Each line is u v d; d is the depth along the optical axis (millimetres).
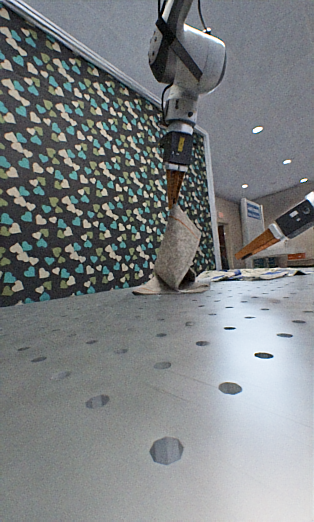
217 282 822
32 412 110
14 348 225
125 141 1107
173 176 651
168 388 120
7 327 343
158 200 1239
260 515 56
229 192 6630
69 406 112
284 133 3791
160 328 246
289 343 166
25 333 288
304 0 1852
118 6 1766
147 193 1182
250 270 922
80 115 940
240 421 90
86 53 961
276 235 495
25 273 733
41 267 770
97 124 997
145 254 1127
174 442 84
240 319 251
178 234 626
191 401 106
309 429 82
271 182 6130
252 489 62
